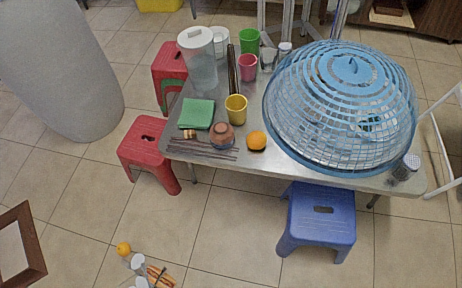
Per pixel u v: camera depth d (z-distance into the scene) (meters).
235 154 0.880
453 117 1.448
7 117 1.697
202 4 2.301
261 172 0.849
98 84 1.286
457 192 1.192
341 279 1.035
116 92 1.459
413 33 1.919
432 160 1.304
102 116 1.398
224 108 0.994
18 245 1.167
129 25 2.200
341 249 0.921
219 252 1.135
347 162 0.759
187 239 1.175
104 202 1.299
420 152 0.834
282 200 1.251
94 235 1.204
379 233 1.126
